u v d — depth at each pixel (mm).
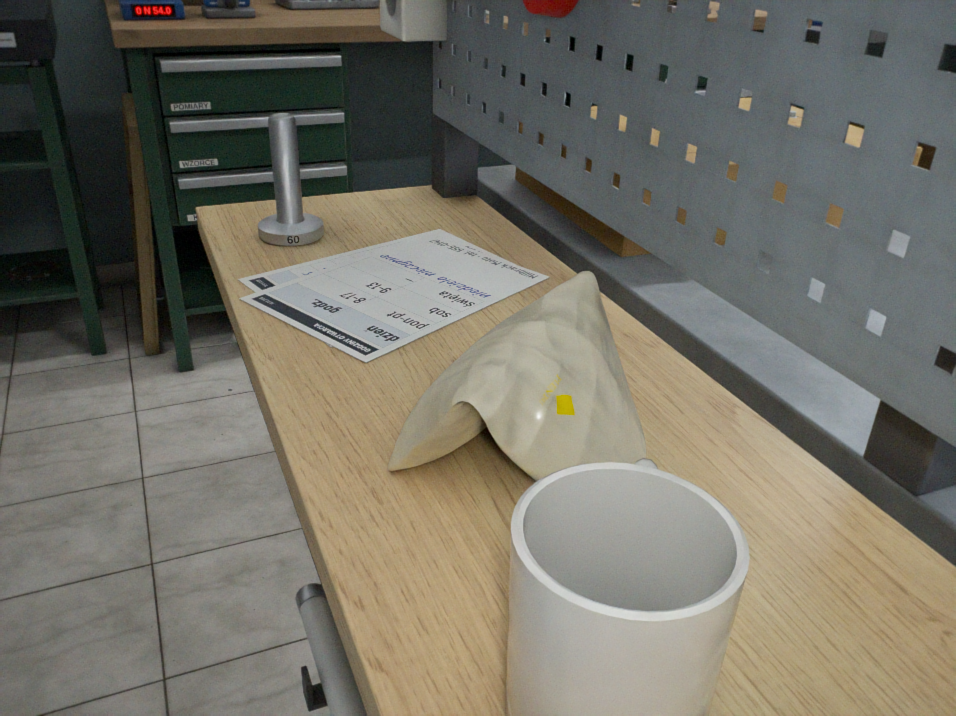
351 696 631
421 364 575
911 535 434
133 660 1457
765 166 429
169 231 2138
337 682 642
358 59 2802
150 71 1965
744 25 427
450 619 373
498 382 429
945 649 367
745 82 433
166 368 2343
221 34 1951
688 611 252
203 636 1507
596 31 556
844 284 394
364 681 351
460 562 405
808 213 407
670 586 328
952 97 328
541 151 657
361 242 774
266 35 1990
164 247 2151
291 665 1457
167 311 2658
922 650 366
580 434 446
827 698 342
